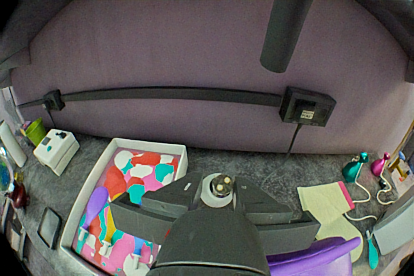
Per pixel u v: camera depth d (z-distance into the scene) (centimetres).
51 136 27.7
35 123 27.2
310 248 11.2
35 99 29.2
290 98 24.7
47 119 36.8
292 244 7.0
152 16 19.0
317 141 35.4
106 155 27.9
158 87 27.6
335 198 25.5
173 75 26.7
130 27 19.9
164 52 23.7
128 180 25.4
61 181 23.5
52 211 15.2
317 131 33.1
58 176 24.3
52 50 18.6
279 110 30.3
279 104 27.8
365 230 16.4
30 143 25.6
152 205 8.4
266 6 17.3
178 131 36.0
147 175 26.6
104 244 13.5
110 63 24.5
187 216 6.6
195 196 11.3
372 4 7.0
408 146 114.6
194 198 10.7
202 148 38.7
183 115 32.8
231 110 31.2
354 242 6.9
